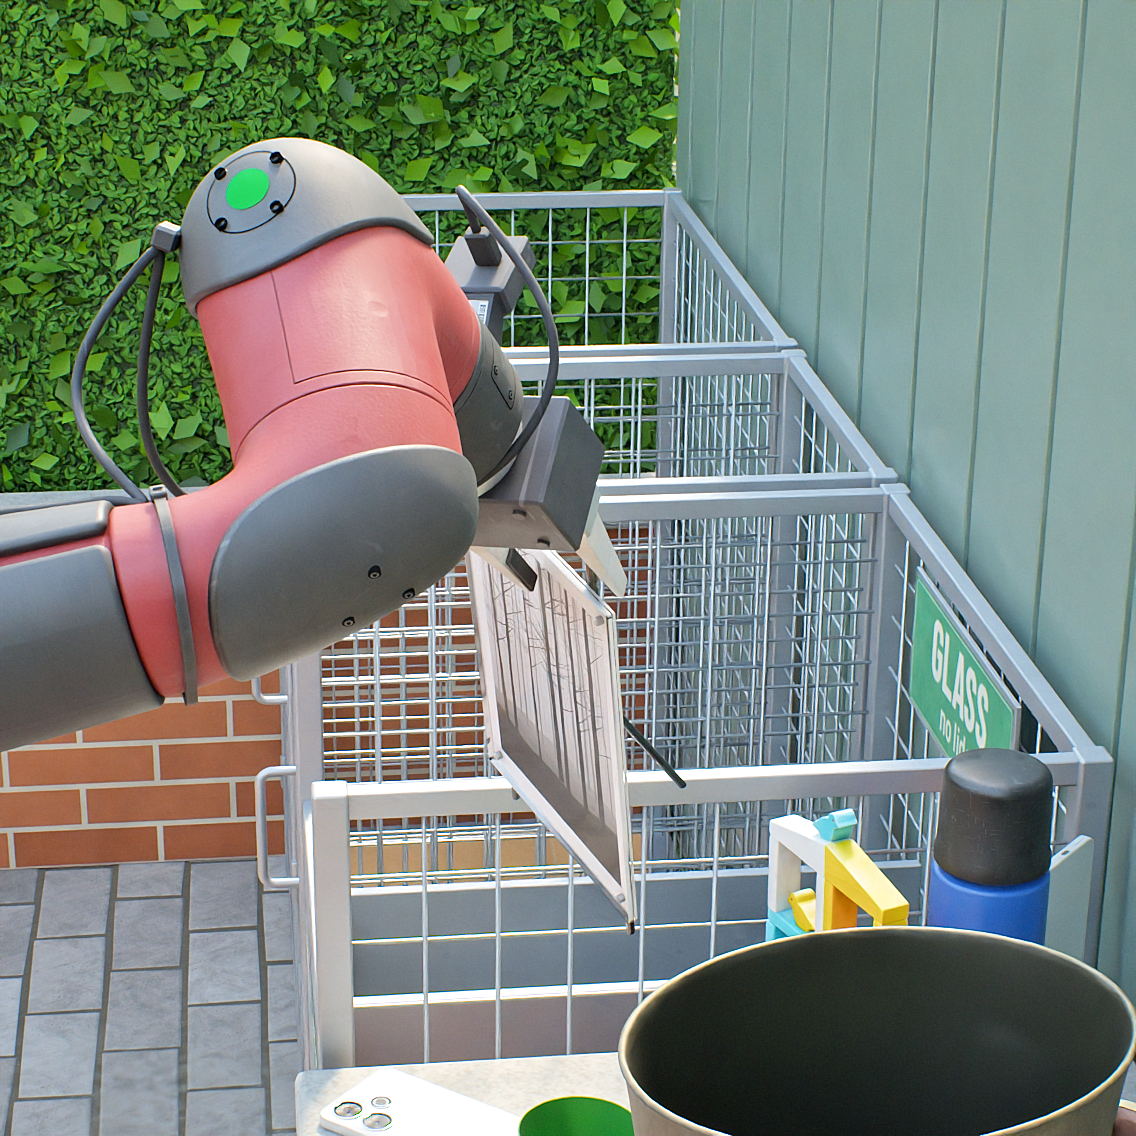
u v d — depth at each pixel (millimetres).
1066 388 1945
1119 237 1804
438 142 3618
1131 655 1822
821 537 2640
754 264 3107
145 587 902
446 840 2462
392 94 3584
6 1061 3274
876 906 1635
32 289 3622
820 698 2812
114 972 3487
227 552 901
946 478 2273
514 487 1119
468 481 940
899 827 2501
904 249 2388
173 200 3602
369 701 3688
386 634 2854
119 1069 3262
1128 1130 1629
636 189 3681
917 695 2233
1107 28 1824
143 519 912
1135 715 1818
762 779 1778
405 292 973
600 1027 2060
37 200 3578
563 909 2224
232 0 3491
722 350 2776
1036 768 1636
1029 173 2003
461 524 934
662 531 3642
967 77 2163
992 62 2090
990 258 2130
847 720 2705
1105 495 1853
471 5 3559
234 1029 3356
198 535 905
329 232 965
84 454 3717
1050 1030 1355
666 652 3652
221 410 3720
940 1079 1393
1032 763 1643
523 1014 2047
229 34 3509
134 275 1000
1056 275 1946
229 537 902
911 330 2374
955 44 2209
